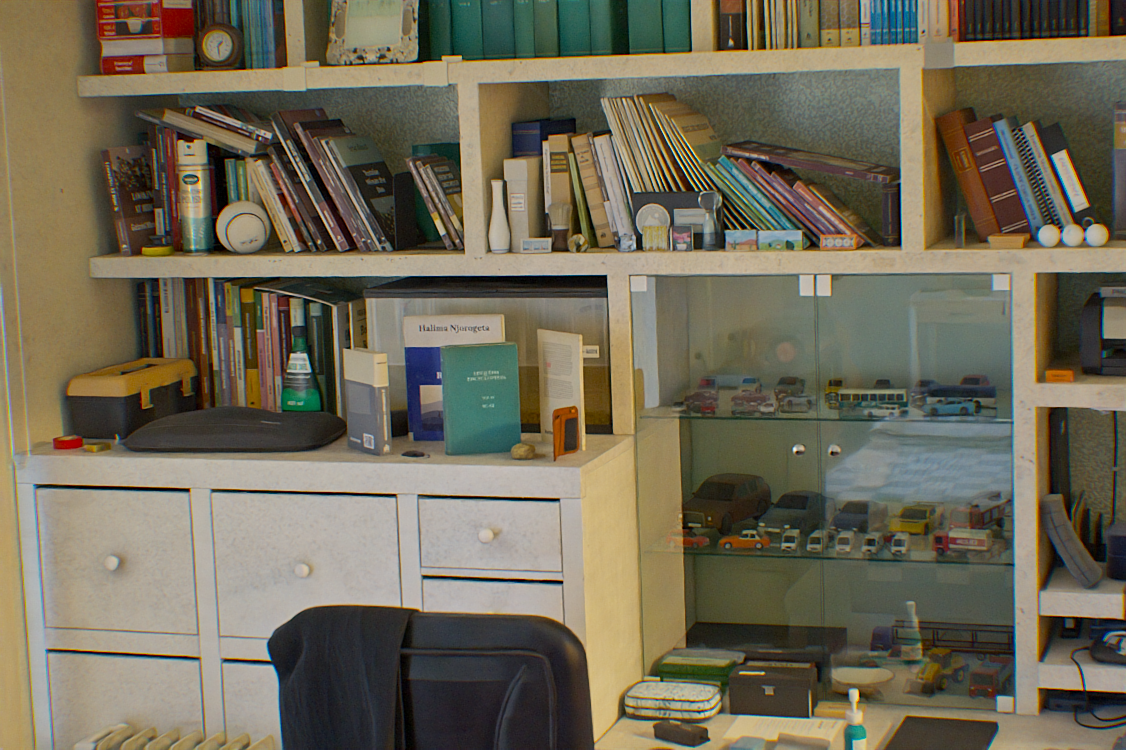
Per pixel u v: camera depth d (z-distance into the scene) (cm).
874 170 436.5
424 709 350.8
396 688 349.5
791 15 440.3
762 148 446.1
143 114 480.1
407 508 423.2
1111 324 421.2
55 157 464.0
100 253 482.1
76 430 466.0
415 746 352.8
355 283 508.6
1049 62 408.4
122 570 444.9
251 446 439.6
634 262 438.9
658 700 431.6
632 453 444.2
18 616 451.7
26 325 453.8
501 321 441.4
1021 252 414.9
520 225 449.4
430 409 445.3
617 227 449.6
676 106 456.9
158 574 442.5
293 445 438.6
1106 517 462.9
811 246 437.8
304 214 467.6
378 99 500.2
